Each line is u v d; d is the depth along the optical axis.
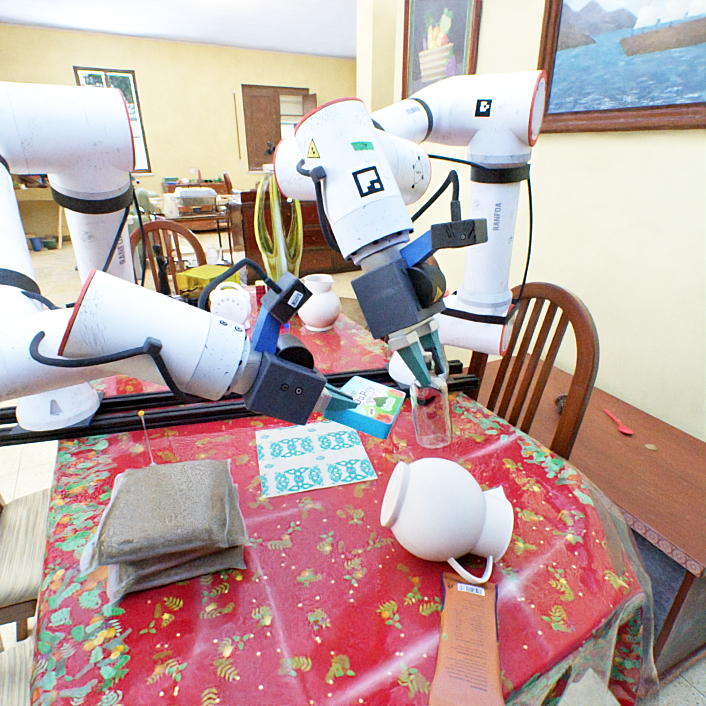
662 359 1.441
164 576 0.613
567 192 1.638
